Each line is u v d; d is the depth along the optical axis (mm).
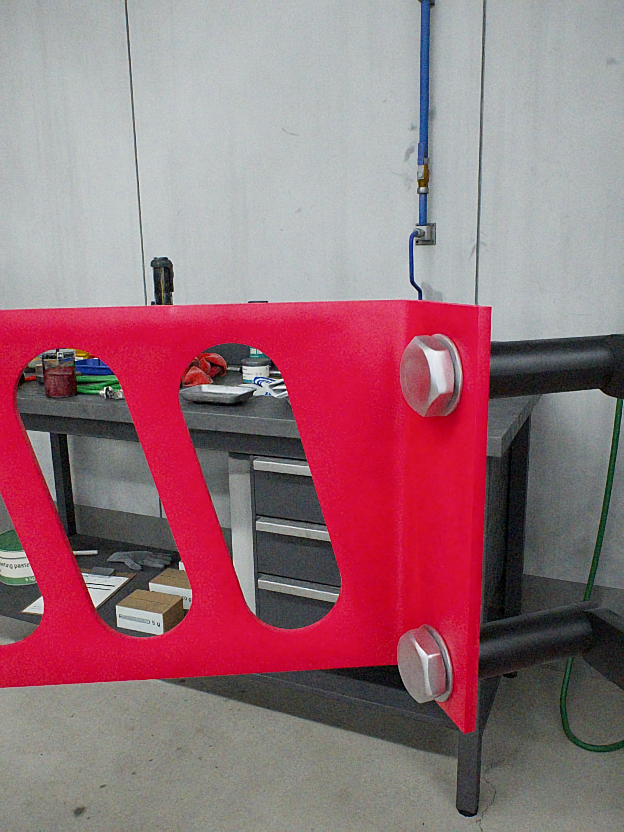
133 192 2402
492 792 1662
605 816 1581
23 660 428
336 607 438
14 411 394
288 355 400
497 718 1930
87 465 2752
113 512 2749
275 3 2064
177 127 2282
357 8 1972
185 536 418
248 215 2245
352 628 440
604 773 1713
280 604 1687
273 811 1619
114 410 1711
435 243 2019
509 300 1973
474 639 370
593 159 1813
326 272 2178
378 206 2068
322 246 2165
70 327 387
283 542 1646
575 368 379
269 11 2077
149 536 2699
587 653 430
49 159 2517
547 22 1788
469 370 343
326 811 1616
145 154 2351
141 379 396
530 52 1819
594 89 1778
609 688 2051
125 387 396
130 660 433
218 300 2355
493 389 366
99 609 2168
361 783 1701
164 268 1828
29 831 1571
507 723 1908
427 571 405
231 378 2065
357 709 1983
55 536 412
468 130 1922
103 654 431
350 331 399
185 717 1962
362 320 399
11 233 2662
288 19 2059
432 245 2028
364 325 399
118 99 2349
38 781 1725
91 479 2759
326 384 405
